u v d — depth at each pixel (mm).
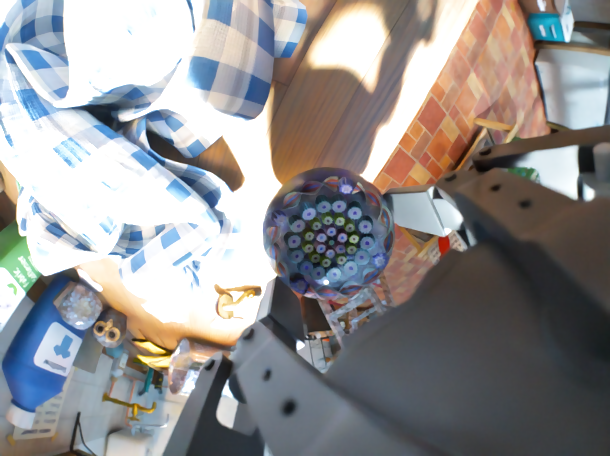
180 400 931
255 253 173
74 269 155
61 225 58
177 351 318
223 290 208
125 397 490
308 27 65
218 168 116
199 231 106
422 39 66
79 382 213
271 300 66
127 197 57
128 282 84
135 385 643
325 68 83
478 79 643
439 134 934
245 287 208
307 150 117
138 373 717
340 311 1156
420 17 55
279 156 118
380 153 123
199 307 233
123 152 51
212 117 78
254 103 60
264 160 118
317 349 2002
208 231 104
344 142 116
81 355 265
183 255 96
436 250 1068
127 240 112
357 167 129
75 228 55
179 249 98
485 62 546
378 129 111
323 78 87
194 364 255
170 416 776
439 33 60
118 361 410
